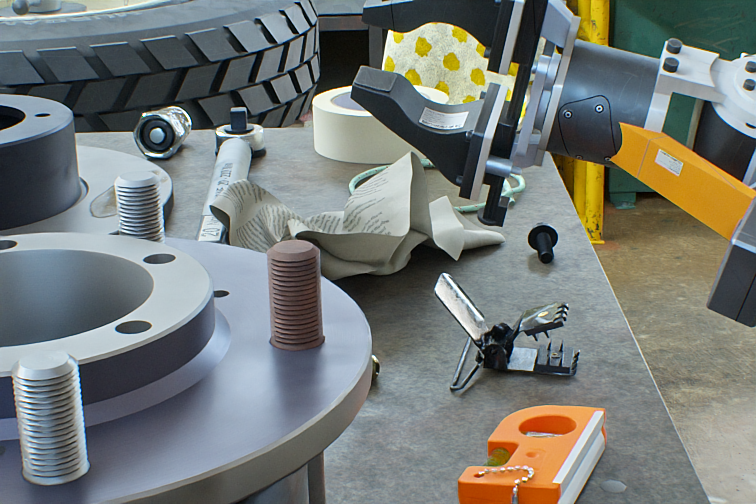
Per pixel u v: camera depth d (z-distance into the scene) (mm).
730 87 677
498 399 736
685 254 3518
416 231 920
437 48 1262
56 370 350
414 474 663
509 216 1014
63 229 966
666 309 3188
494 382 755
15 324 477
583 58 688
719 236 3636
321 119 1162
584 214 3807
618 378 756
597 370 766
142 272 452
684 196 675
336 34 4356
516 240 965
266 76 1958
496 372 767
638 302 3231
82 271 471
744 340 3017
